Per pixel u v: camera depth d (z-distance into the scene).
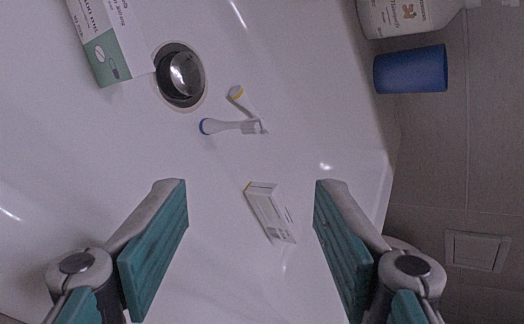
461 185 0.654
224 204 0.333
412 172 0.691
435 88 0.387
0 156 0.115
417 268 0.071
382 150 0.497
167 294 0.154
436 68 0.369
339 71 0.394
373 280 0.085
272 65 0.384
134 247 0.081
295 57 0.383
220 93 0.324
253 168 0.373
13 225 0.097
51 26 0.187
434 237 0.899
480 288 1.079
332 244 0.105
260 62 0.372
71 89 0.201
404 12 0.337
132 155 0.242
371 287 0.086
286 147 0.433
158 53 0.259
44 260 0.106
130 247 0.081
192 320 0.168
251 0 0.332
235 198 0.348
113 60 0.191
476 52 0.405
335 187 0.120
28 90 0.177
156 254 0.094
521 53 0.373
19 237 0.099
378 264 0.082
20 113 0.169
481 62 0.413
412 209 0.821
